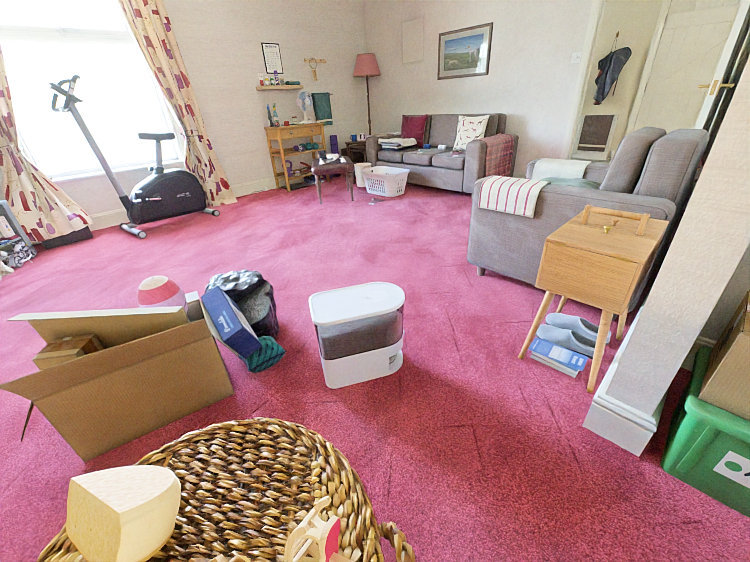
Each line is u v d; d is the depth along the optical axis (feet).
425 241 8.314
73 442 3.273
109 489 1.198
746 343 2.302
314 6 13.323
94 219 10.601
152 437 3.657
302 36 13.395
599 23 9.366
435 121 13.228
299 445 1.654
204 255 8.299
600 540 2.581
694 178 5.444
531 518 2.754
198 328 3.405
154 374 3.480
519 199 5.177
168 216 10.670
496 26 11.247
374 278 6.716
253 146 13.500
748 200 2.028
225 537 1.302
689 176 4.102
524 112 11.655
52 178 9.917
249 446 1.652
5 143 8.513
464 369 4.336
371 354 4.041
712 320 3.747
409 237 8.615
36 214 9.097
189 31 10.759
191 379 3.746
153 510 1.113
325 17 13.794
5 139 8.632
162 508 1.144
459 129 12.171
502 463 3.191
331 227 9.655
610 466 3.096
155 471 1.363
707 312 2.392
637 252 3.120
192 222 10.897
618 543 2.554
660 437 3.320
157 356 3.426
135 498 1.132
